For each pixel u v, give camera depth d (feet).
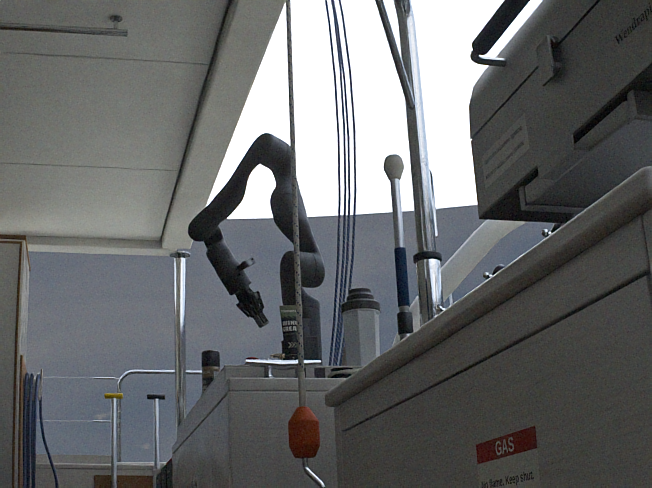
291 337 7.484
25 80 11.232
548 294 2.192
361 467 3.561
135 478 15.682
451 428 2.725
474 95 4.136
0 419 13.760
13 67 10.908
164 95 11.860
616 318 1.898
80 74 11.198
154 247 17.119
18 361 14.112
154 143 13.201
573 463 2.033
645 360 1.786
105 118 12.366
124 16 10.052
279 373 7.116
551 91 3.394
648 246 1.795
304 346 7.866
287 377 7.122
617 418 1.871
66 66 10.989
